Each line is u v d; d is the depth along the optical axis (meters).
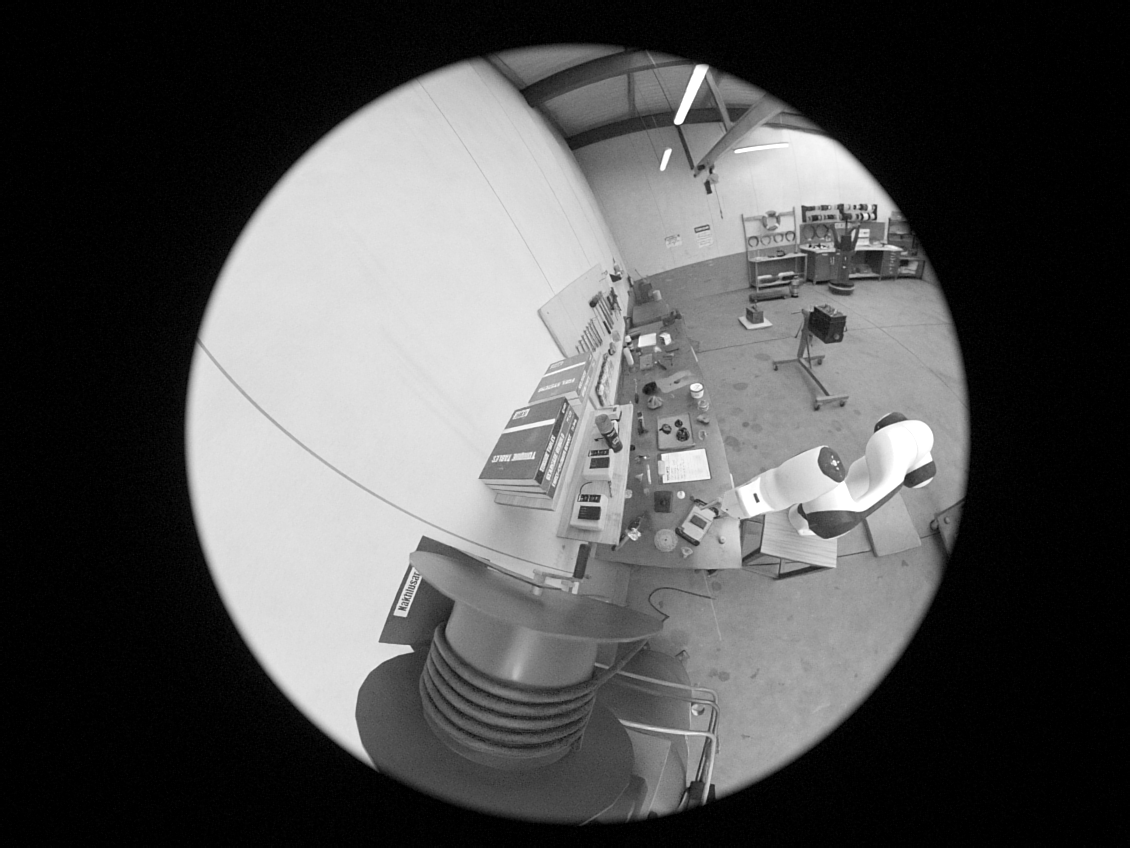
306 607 0.135
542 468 0.446
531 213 0.889
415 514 0.364
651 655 0.834
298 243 0.130
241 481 0.098
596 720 0.182
